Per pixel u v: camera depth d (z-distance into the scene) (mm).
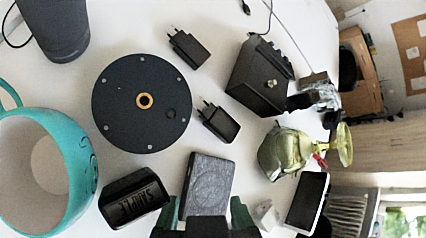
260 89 270
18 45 114
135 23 226
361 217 1313
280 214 354
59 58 145
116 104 184
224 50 318
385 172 1211
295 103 346
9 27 93
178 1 273
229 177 264
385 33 1217
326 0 1439
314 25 657
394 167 1142
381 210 1229
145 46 233
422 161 850
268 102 280
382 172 1244
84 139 127
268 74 288
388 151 1314
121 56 212
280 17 464
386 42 1281
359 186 1660
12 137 82
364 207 1365
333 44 804
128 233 185
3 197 55
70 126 112
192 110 265
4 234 65
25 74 127
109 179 186
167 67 226
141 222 198
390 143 1342
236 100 317
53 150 145
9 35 100
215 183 249
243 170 306
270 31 422
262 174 332
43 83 145
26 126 96
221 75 305
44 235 63
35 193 104
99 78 174
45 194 117
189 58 249
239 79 272
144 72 207
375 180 1388
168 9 260
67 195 134
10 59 108
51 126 85
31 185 105
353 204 1492
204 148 268
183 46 240
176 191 234
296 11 561
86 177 108
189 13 284
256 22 393
